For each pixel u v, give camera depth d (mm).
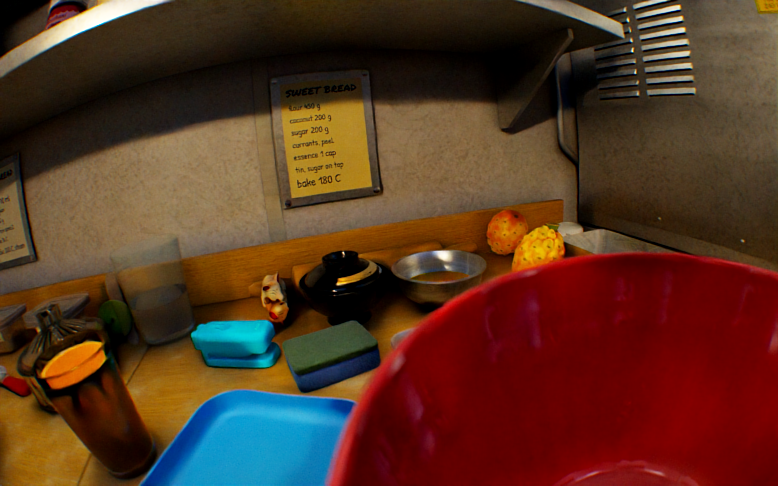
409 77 587
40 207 391
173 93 456
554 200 714
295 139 545
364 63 555
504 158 694
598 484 153
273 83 504
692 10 305
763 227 294
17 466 104
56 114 359
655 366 173
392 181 629
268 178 552
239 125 514
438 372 140
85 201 435
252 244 572
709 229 407
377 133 597
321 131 556
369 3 344
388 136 605
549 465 171
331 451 226
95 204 445
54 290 399
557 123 704
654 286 177
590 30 404
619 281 186
